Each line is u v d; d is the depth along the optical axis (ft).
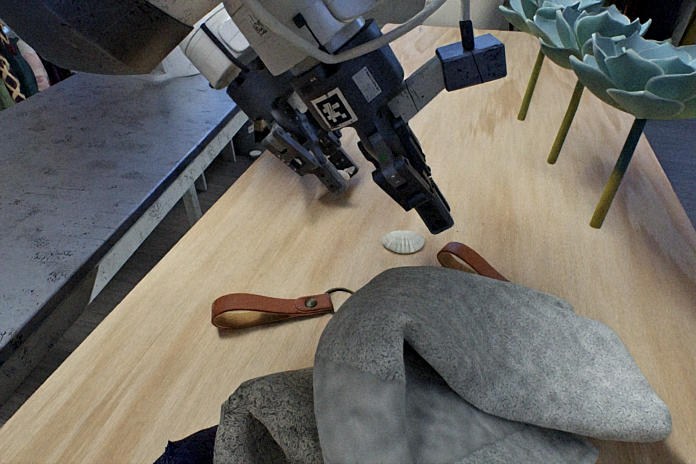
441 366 0.734
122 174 1.852
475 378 0.782
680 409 1.041
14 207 1.662
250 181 1.874
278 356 1.168
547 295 1.230
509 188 1.817
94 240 1.501
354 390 0.650
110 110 2.398
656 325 1.242
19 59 3.664
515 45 3.489
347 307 0.899
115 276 6.167
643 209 1.692
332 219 1.653
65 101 2.507
